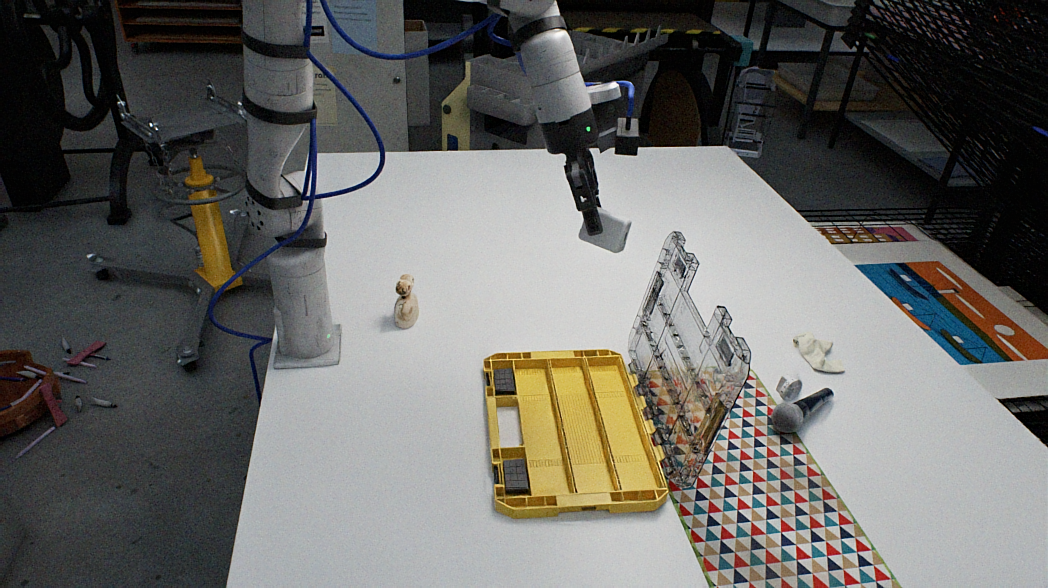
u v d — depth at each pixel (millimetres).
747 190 2004
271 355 1292
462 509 1027
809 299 1546
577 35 2808
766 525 1028
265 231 1119
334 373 1260
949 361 1386
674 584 944
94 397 2421
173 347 2665
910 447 1182
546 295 1504
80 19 3225
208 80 2686
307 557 948
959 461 1161
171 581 1867
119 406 2392
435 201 1844
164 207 3573
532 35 924
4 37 3132
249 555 946
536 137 2339
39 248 3191
